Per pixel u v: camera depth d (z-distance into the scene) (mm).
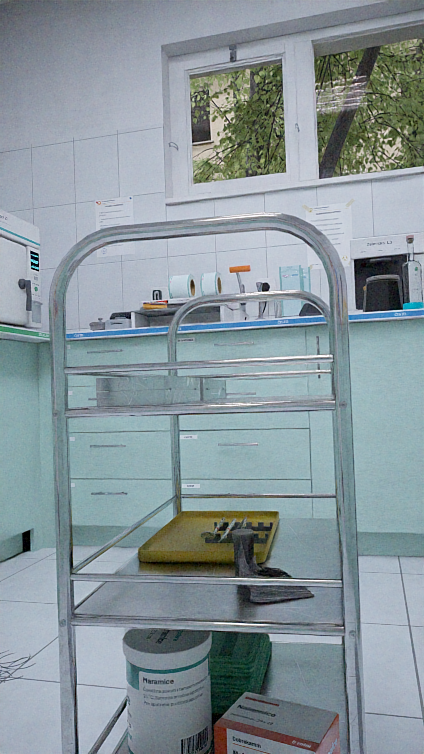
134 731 754
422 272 2314
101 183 3072
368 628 1549
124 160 3041
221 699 864
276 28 2902
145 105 3022
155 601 692
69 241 3115
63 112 3141
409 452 2131
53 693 1269
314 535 976
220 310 2386
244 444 2249
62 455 657
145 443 2391
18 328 2211
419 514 2120
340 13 2804
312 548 897
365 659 1374
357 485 2176
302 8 2823
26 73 3202
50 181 3149
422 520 2117
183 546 921
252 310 2859
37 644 1525
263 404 619
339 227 2756
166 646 755
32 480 2438
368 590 1838
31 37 3197
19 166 3198
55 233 3137
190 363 635
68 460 662
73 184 3114
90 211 3086
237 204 2885
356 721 591
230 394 2266
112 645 1502
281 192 2831
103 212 3064
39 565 2246
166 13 3000
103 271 3063
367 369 2173
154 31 3015
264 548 840
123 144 3044
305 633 606
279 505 2247
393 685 1250
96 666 1388
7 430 2286
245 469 2284
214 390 1009
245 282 2870
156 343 2384
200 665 759
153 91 3012
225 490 2302
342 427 599
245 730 711
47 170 3154
